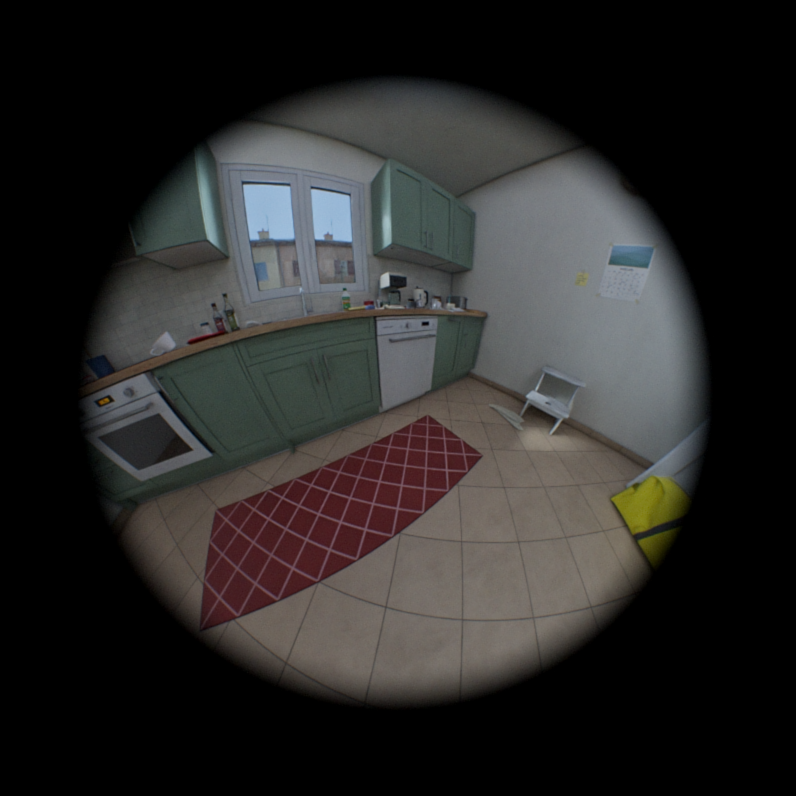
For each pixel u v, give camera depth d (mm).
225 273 609
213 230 374
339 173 615
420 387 1423
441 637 217
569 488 593
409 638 223
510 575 349
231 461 744
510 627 198
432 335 1127
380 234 942
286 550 451
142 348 416
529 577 320
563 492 586
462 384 1849
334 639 209
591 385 836
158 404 338
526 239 858
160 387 345
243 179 365
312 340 747
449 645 193
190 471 530
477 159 573
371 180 739
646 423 482
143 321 375
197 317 609
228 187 347
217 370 512
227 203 400
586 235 494
